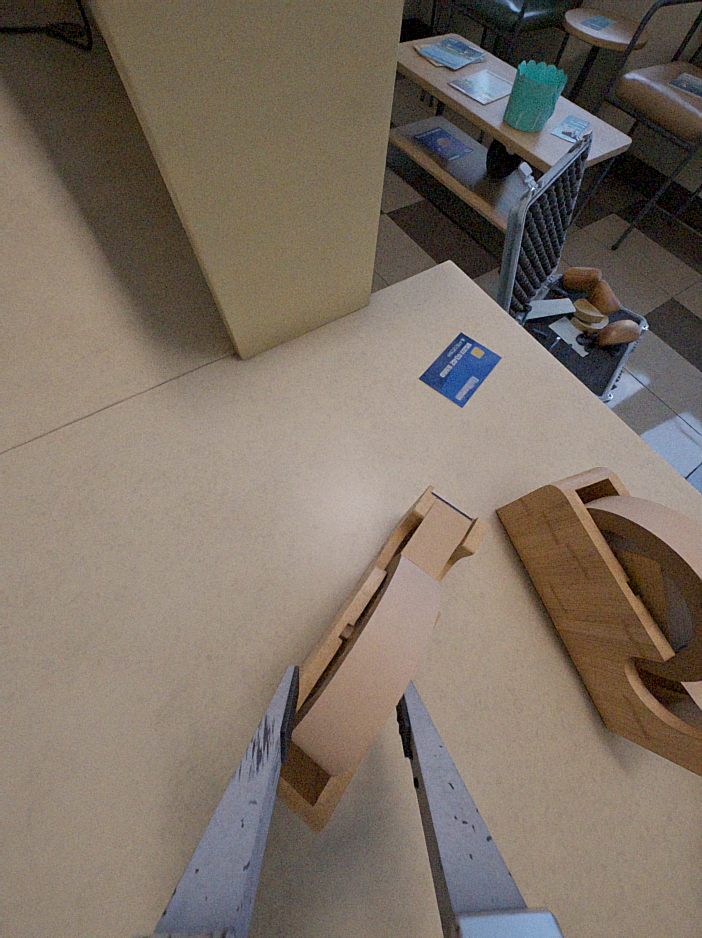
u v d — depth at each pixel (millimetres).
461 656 227
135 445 269
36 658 208
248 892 76
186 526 247
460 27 2209
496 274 1511
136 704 203
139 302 329
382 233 1563
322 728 120
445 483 278
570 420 314
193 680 210
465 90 1284
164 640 217
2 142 415
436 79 1313
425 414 304
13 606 218
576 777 206
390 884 181
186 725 201
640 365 1357
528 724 215
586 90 1862
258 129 178
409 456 285
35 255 343
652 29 1570
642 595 174
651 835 198
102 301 326
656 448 1199
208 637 220
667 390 1314
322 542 250
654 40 1581
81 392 285
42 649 210
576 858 191
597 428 313
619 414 1247
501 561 255
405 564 159
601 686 210
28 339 302
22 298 320
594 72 1800
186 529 246
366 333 337
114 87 488
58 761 190
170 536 244
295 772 143
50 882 171
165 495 255
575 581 205
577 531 192
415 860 185
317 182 218
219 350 314
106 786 187
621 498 189
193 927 67
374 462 280
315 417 293
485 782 201
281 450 278
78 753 192
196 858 78
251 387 300
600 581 186
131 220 376
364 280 318
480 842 82
